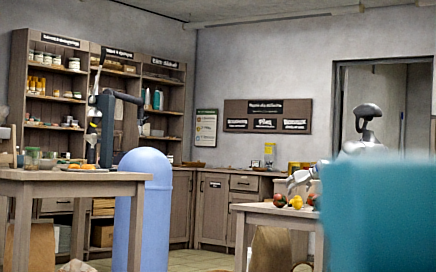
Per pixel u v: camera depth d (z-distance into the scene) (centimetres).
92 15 645.2
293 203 341.5
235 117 727.3
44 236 340.9
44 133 597.5
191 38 766.3
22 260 308.1
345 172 14.9
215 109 746.4
